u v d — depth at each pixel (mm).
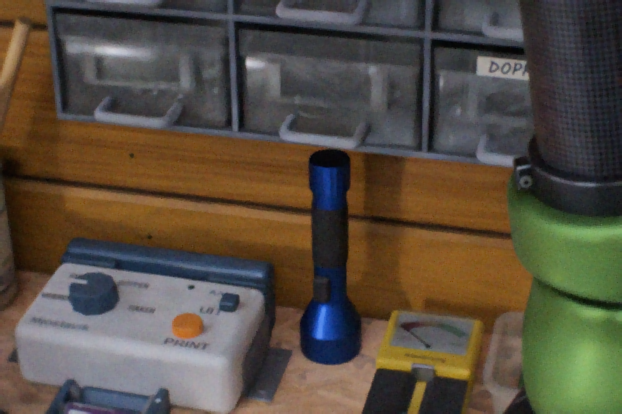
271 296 995
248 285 980
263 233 1031
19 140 1043
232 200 1028
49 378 946
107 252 1007
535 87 456
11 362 982
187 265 994
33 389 955
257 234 1033
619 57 432
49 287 976
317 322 970
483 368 975
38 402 942
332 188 918
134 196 1047
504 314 1015
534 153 476
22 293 1059
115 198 1049
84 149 1032
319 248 945
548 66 443
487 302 1014
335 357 976
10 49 950
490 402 941
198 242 1049
